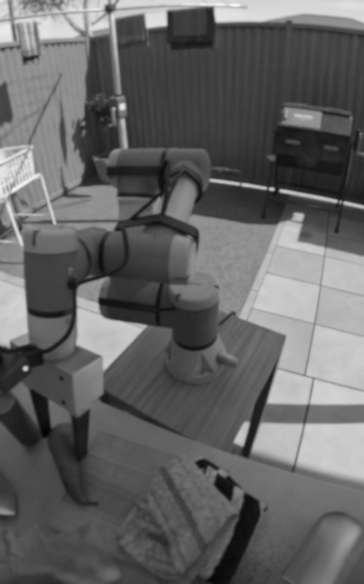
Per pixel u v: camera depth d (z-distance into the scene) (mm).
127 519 384
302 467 1194
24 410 456
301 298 2035
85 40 3027
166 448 483
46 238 313
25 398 555
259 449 1278
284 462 1221
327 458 1212
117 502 409
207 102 3137
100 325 1905
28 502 403
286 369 1606
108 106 3379
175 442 491
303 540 355
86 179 3857
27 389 571
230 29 2549
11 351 320
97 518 389
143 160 515
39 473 442
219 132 3279
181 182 475
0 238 2859
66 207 3312
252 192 3426
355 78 2399
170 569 310
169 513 353
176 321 558
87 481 433
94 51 3186
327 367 1596
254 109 2975
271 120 2976
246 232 2722
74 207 3295
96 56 3220
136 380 645
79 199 3464
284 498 407
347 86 2472
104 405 547
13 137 2707
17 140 2743
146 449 477
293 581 308
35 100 2785
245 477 439
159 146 3666
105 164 3566
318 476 1154
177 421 570
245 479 436
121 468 452
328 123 2280
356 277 2190
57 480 435
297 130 2365
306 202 3220
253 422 964
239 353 692
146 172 513
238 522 358
